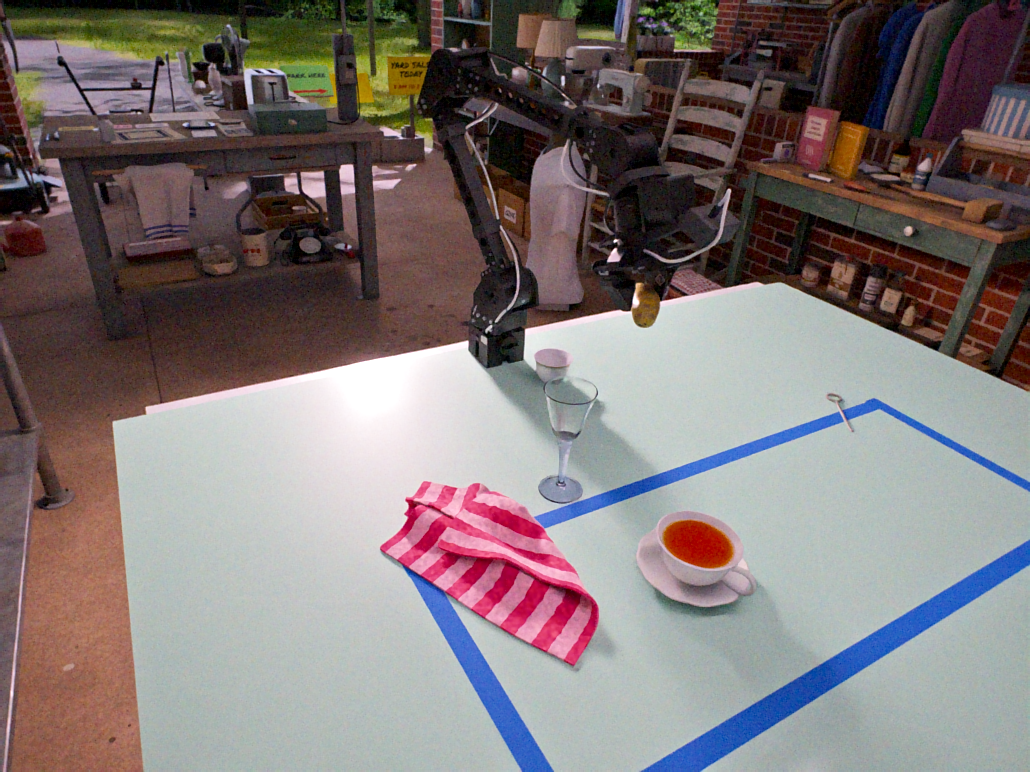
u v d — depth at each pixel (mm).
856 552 915
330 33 25255
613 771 643
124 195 4759
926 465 1096
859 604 835
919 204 2416
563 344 1419
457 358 1346
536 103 1055
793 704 712
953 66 2840
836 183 2647
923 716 706
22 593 1386
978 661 769
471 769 639
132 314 3109
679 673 739
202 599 800
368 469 1027
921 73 3018
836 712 706
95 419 2370
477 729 674
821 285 3237
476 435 1117
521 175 5608
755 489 1024
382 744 656
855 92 3298
